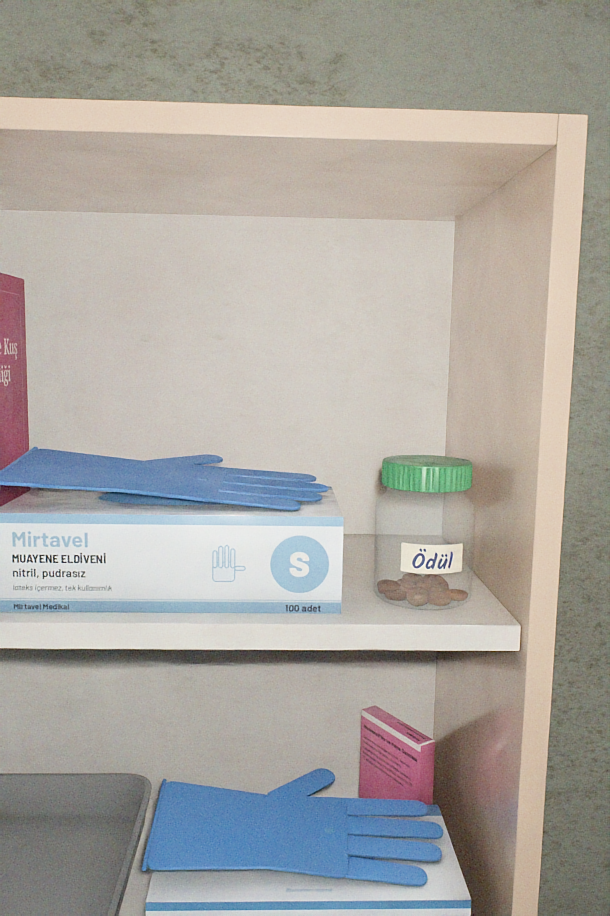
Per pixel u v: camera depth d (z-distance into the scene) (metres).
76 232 0.721
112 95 0.725
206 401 0.746
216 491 0.549
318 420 0.752
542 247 0.485
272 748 0.795
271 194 0.623
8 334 0.629
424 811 0.651
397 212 0.691
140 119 0.452
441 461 0.553
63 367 0.737
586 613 0.809
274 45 0.724
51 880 0.670
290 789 0.661
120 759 0.791
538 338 0.491
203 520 0.517
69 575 0.519
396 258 0.734
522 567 0.516
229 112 0.453
